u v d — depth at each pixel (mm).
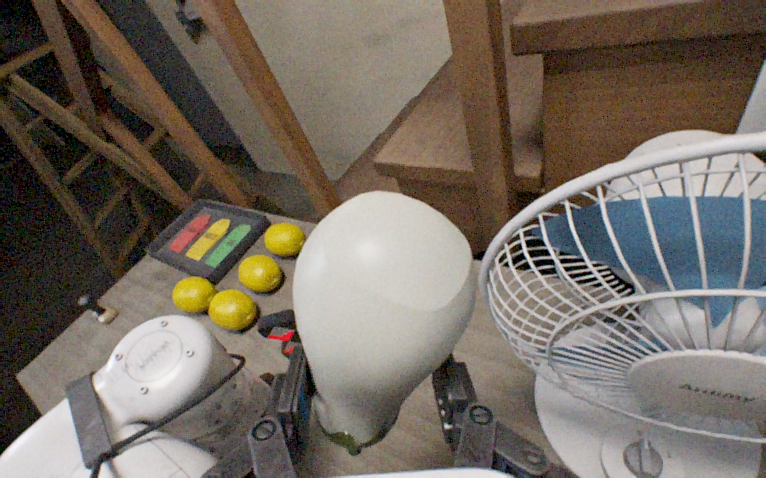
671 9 317
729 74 339
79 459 222
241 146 2918
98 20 736
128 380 252
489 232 590
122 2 2313
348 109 1990
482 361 519
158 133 1758
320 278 126
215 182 1011
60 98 1721
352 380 141
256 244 876
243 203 1083
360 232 125
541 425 438
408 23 1464
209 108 2734
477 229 685
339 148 2282
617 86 393
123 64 784
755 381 181
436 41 1461
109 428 241
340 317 123
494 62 389
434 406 498
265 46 1953
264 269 708
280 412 146
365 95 1856
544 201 196
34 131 5949
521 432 446
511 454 135
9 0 5974
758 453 359
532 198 564
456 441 151
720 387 193
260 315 714
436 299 121
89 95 997
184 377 258
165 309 818
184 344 270
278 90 640
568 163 489
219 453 379
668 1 316
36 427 233
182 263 912
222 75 2328
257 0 1754
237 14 557
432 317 121
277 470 127
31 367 828
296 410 149
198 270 871
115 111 4158
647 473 339
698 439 369
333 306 124
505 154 475
